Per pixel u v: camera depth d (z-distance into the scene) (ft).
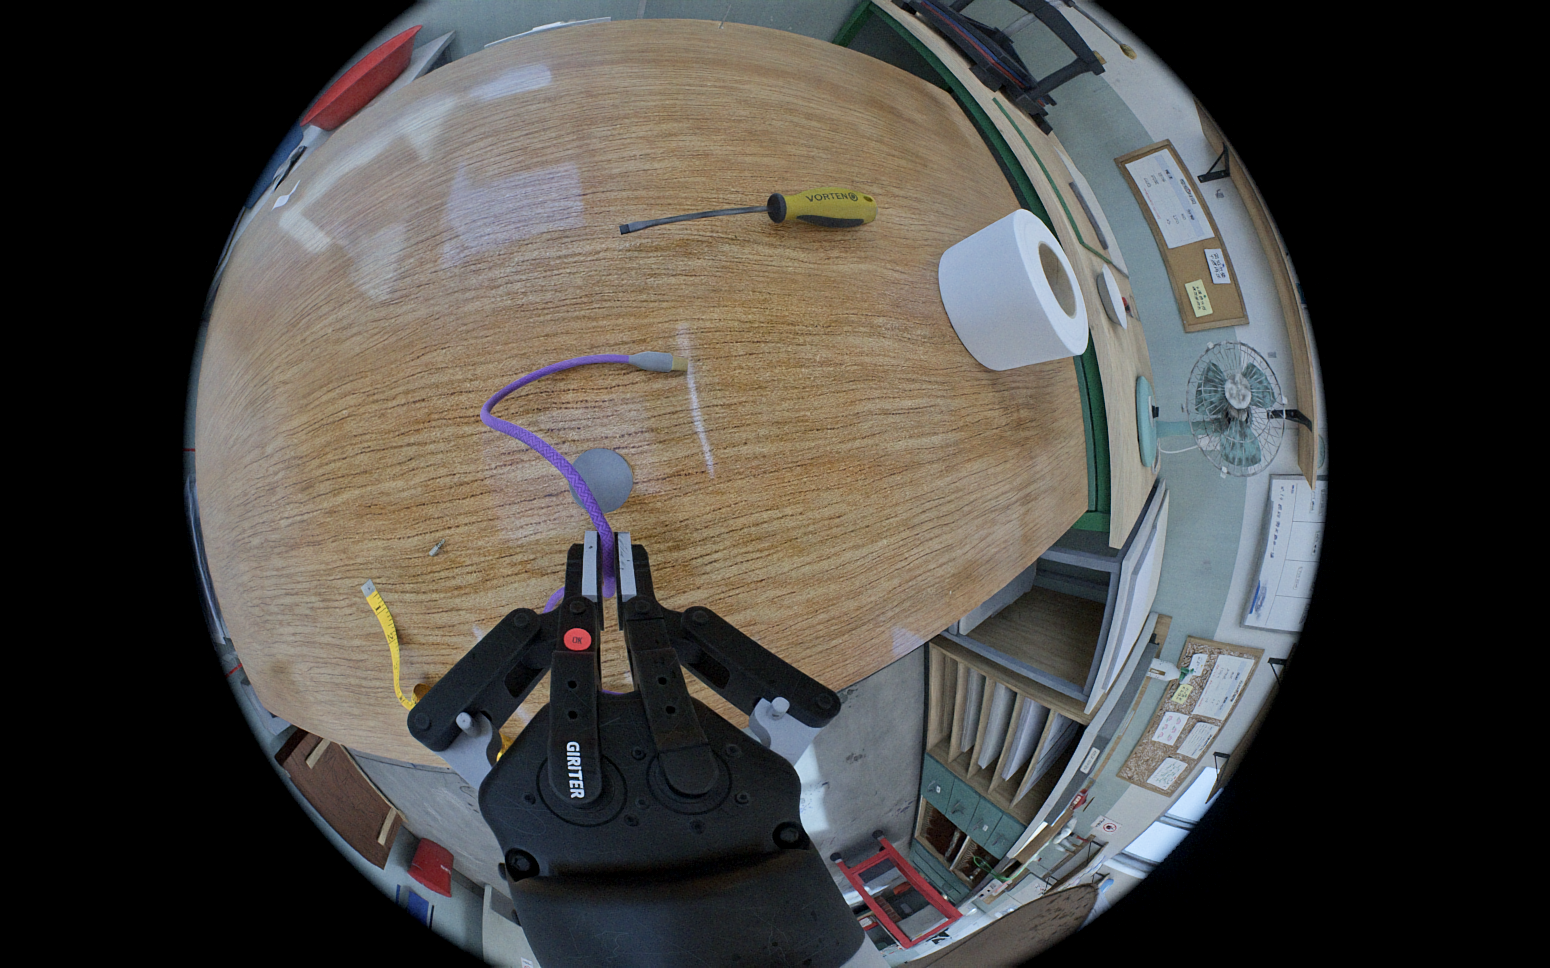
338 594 0.430
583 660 0.257
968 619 3.204
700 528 0.763
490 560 0.615
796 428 0.831
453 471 0.588
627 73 0.647
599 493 0.500
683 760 0.196
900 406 0.929
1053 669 2.317
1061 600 3.256
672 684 0.263
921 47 1.206
